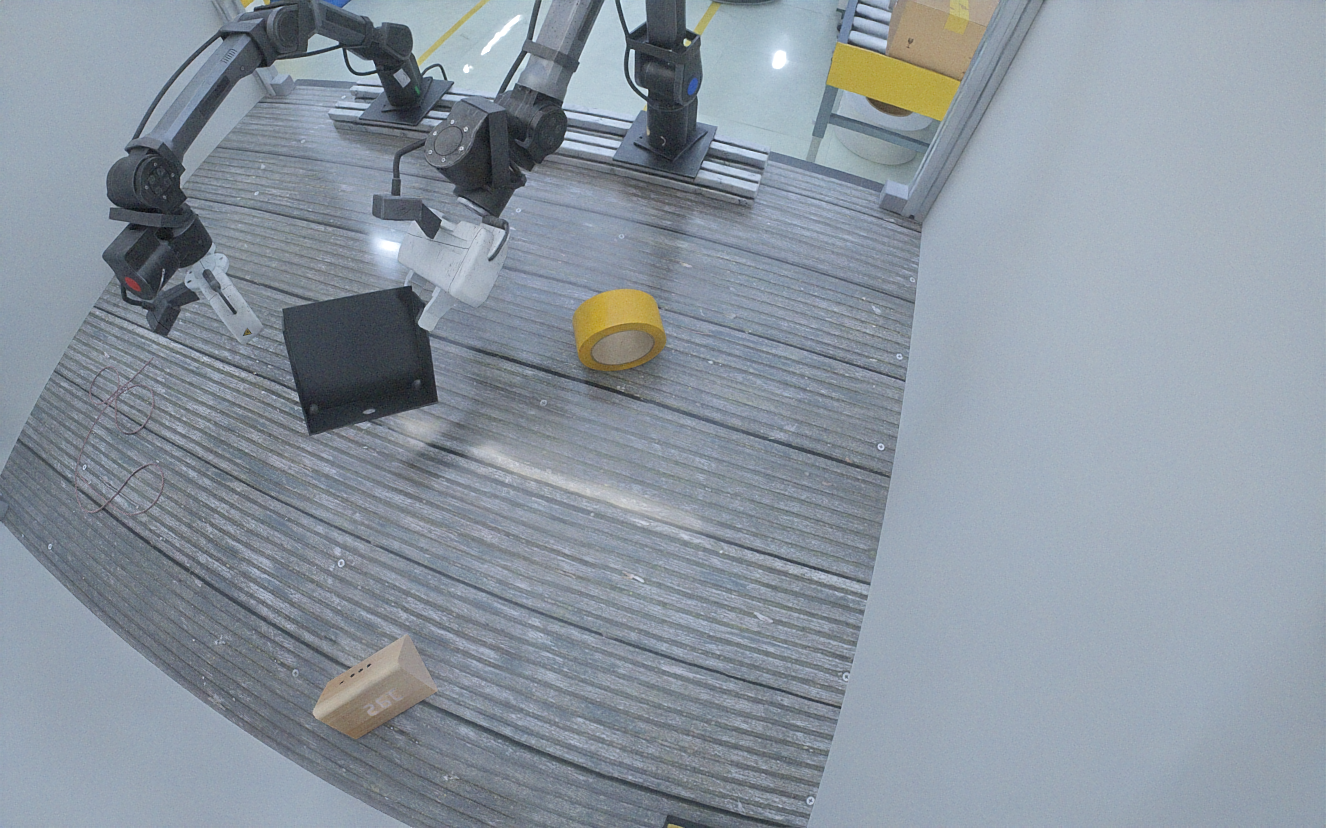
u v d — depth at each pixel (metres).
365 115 0.879
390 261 0.797
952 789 0.308
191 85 0.465
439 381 0.717
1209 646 0.163
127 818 0.263
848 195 0.865
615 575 0.624
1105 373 0.296
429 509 0.648
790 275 0.794
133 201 0.427
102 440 0.669
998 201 0.537
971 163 0.654
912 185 0.816
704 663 0.587
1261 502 0.158
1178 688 0.172
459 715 0.556
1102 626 0.236
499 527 0.642
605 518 0.650
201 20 0.762
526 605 0.608
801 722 0.561
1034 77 0.482
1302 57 0.139
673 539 0.641
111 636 0.540
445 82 0.913
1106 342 0.301
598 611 0.607
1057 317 0.371
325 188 0.866
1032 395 0.384
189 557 0.608
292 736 0.532
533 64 0.518
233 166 0.903
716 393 0.716
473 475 0.667
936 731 0.360
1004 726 0.285
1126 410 0.267
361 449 0.676
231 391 0.706
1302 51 0.138
